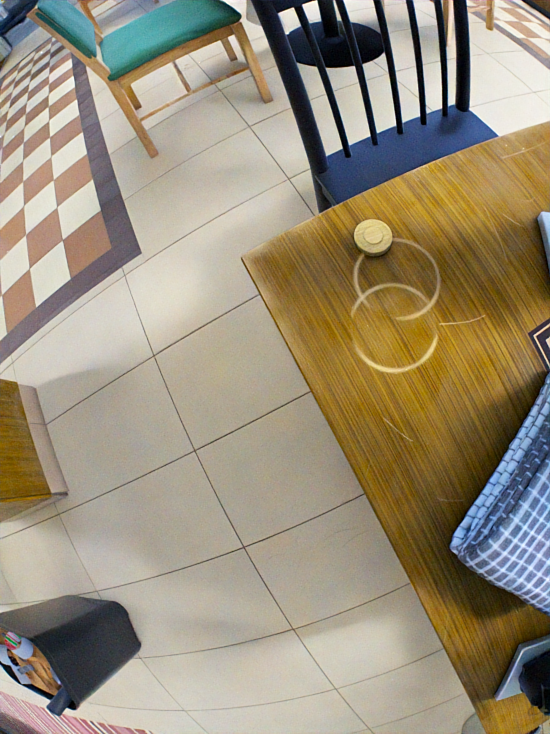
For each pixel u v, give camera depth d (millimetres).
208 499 1066
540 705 143
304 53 1309
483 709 214
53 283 1323
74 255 1324
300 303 339
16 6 2859
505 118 1100
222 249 1196
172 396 1141
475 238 319
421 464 296
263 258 354
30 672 578
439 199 332
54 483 1100
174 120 1364
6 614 716
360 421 312
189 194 1264
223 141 1286
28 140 1618
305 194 1179
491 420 291
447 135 646
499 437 286
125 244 1278
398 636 879
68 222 1369
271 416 1076
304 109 527
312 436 1046
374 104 1205
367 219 342
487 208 322
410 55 1231
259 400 1090
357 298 331
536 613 239
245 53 1015
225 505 1054
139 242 1267
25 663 586
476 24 1226
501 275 309
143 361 1181
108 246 1294
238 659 947
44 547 1142
